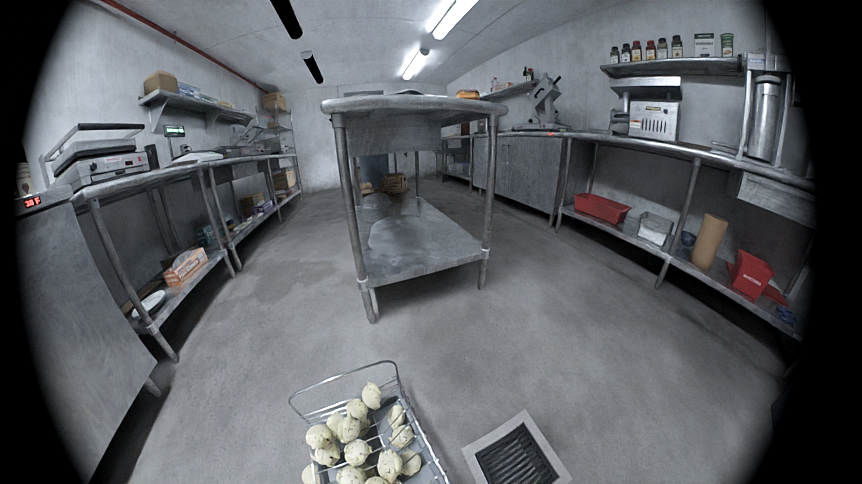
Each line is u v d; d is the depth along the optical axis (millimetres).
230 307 892
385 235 1167
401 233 1181
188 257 773
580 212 1377
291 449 363
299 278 1208
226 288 1055
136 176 347
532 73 1905
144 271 618
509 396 520
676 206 798
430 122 934
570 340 654
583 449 294
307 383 582
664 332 476
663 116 616
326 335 801
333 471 324
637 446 213
